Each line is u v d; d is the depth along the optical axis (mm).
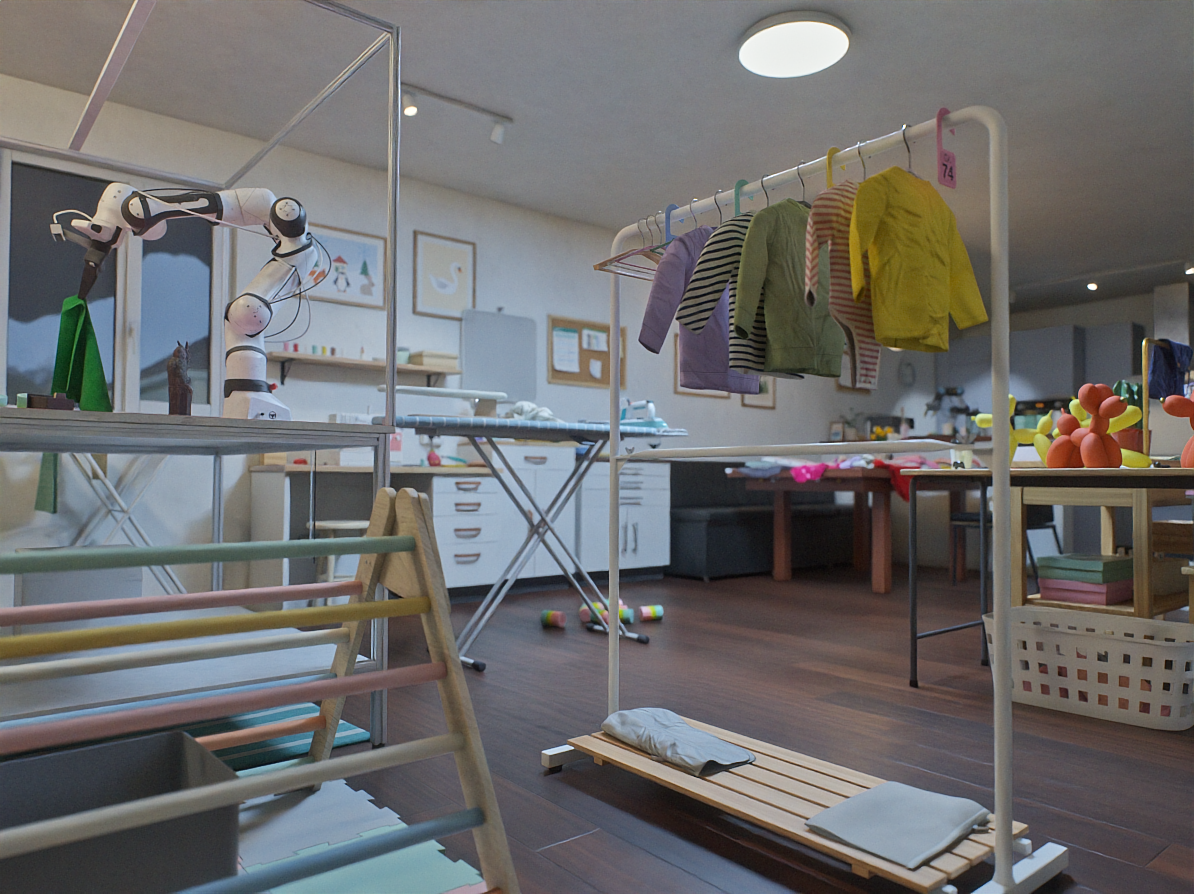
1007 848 1308
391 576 1539
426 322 4928
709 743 1851
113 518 3871
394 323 2083
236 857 1191
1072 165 4614
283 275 2482
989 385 8284
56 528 3727
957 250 1570
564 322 5577
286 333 4399
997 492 1327
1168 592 3252
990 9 3091
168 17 3173
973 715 2403
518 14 3140
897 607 4435
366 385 4681
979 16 3138
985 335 8948
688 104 3888
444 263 5001
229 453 3038
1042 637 2476
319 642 1597
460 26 3226
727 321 1792
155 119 4013
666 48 3383
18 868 1015
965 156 4494
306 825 1597
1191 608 2740
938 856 1334
